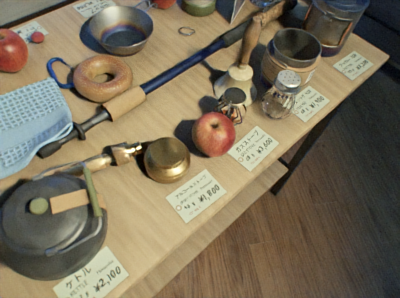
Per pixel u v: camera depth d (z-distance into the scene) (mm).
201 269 1122
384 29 1589
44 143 475
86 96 546
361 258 1189
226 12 736
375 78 1712
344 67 668
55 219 380
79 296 402
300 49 605
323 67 664
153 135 540
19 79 581
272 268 1143
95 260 426
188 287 1087
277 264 1152
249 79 560
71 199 394
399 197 1339
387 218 1284
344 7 596
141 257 434
